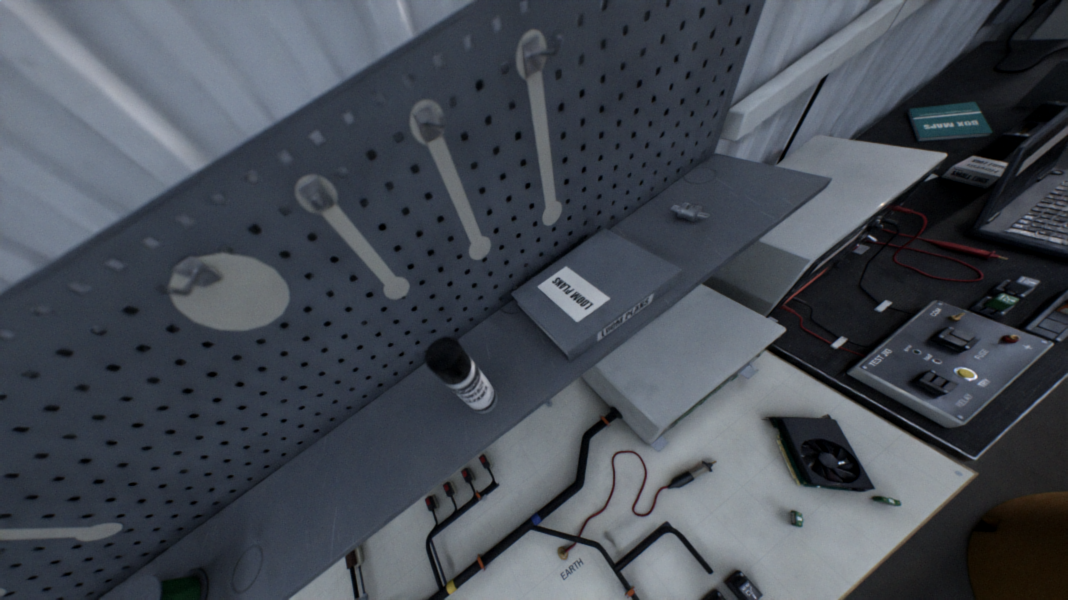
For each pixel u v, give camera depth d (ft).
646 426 2.286
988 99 3.353
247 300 1.118
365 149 1.008
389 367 1.771
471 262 1.579
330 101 0.885
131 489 1.382
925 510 1.872
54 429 1.058
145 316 0.986
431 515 2.845
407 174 1.129
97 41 0.727
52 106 0.752
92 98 0.736
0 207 0.807
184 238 0.911
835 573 1.852
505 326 1.859
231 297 1.083
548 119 1.286
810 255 2.123
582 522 2.423
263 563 1.517
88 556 1.501
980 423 2.001
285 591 1.403
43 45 0.662
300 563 1.454
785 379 2.508
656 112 1.583
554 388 1.522
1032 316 2.213
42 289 0.823
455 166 1.205
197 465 1.492
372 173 1.065
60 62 0.685
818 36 2.130
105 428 1.147
